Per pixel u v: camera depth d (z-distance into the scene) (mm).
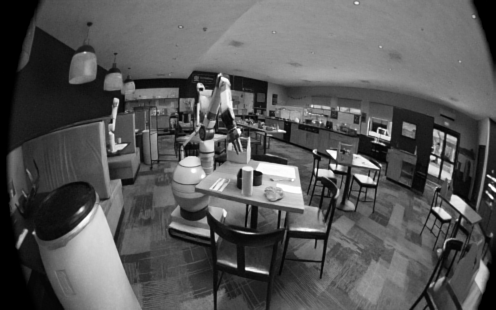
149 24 2088
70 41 1010
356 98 7623
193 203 1582
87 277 259
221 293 1179
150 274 1144
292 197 1154
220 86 1257
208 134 1605
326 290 1211
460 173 2357
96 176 1115
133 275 1050
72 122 1697
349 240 1823
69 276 177
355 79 6146
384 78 4530
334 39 3335
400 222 2005
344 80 6908
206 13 2176
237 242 791
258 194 1163
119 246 1266
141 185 2656
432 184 3721
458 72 981
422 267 1013
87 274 263
